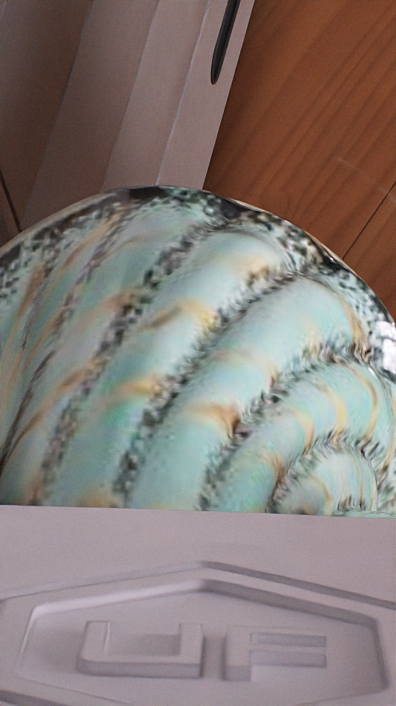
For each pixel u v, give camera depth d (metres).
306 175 1.536
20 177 1.009
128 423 0.256
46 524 0.186
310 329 0.289
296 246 0.307
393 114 1.552
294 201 1.528
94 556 0.176
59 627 0.160
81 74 1.090
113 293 0.282
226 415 0.262
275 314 0.285
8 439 0.268
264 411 0.270
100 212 0.309
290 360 0.282
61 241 0.309
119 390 0.261
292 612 0.166
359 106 1.558
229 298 0.284
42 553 0.177
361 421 0.293
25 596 0.165
